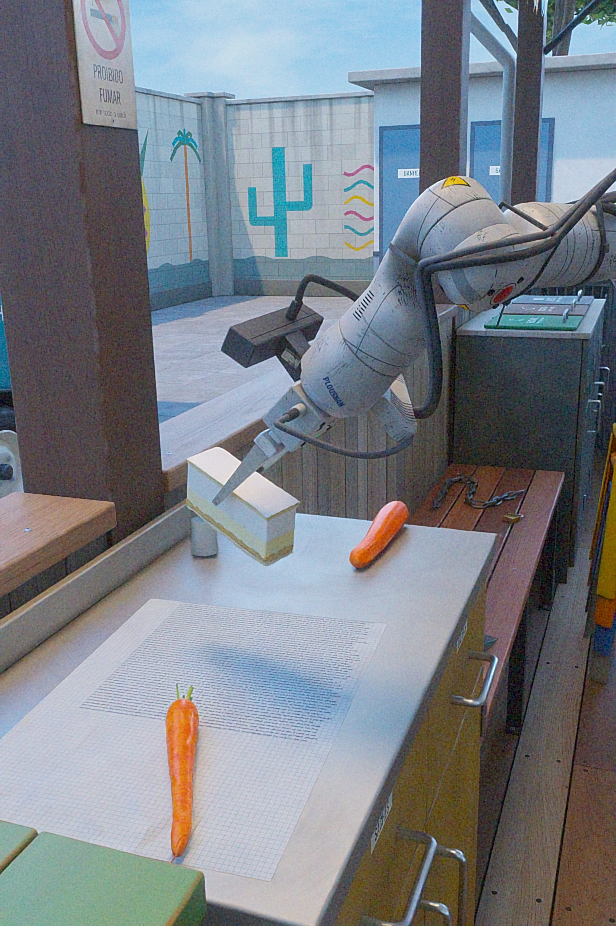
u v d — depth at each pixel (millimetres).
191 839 690
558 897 1827
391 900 874
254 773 768
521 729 2432
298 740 814
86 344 1116
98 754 800
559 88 9133
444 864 1159
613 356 4725
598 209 754
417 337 722
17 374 1165
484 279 662
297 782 755
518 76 4987
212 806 727
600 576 2563
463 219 668
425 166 3109
